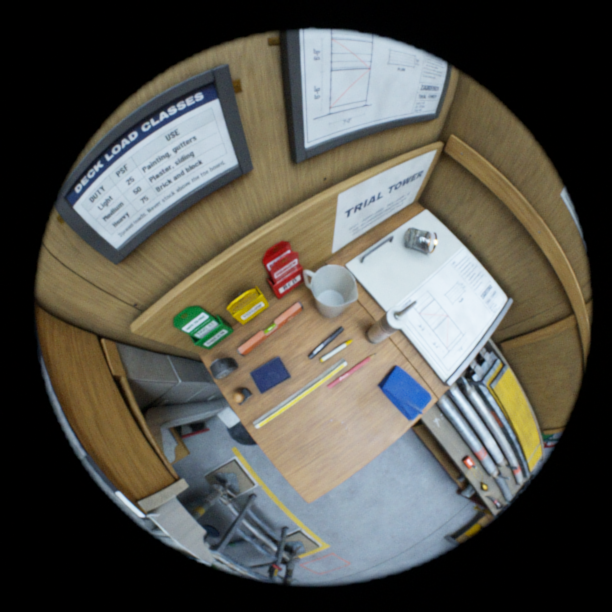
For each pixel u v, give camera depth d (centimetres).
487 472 71.3
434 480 123.8
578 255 30.0
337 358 64.9
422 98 34.3
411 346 65.6
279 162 34.4
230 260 42.9
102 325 33.0
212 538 106.3
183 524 20.1
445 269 71.1
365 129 35.9
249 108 22.6
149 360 46.8
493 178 47.8
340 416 59.8
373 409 60.1
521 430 68.9
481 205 59.5
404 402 58.2
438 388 61.3
